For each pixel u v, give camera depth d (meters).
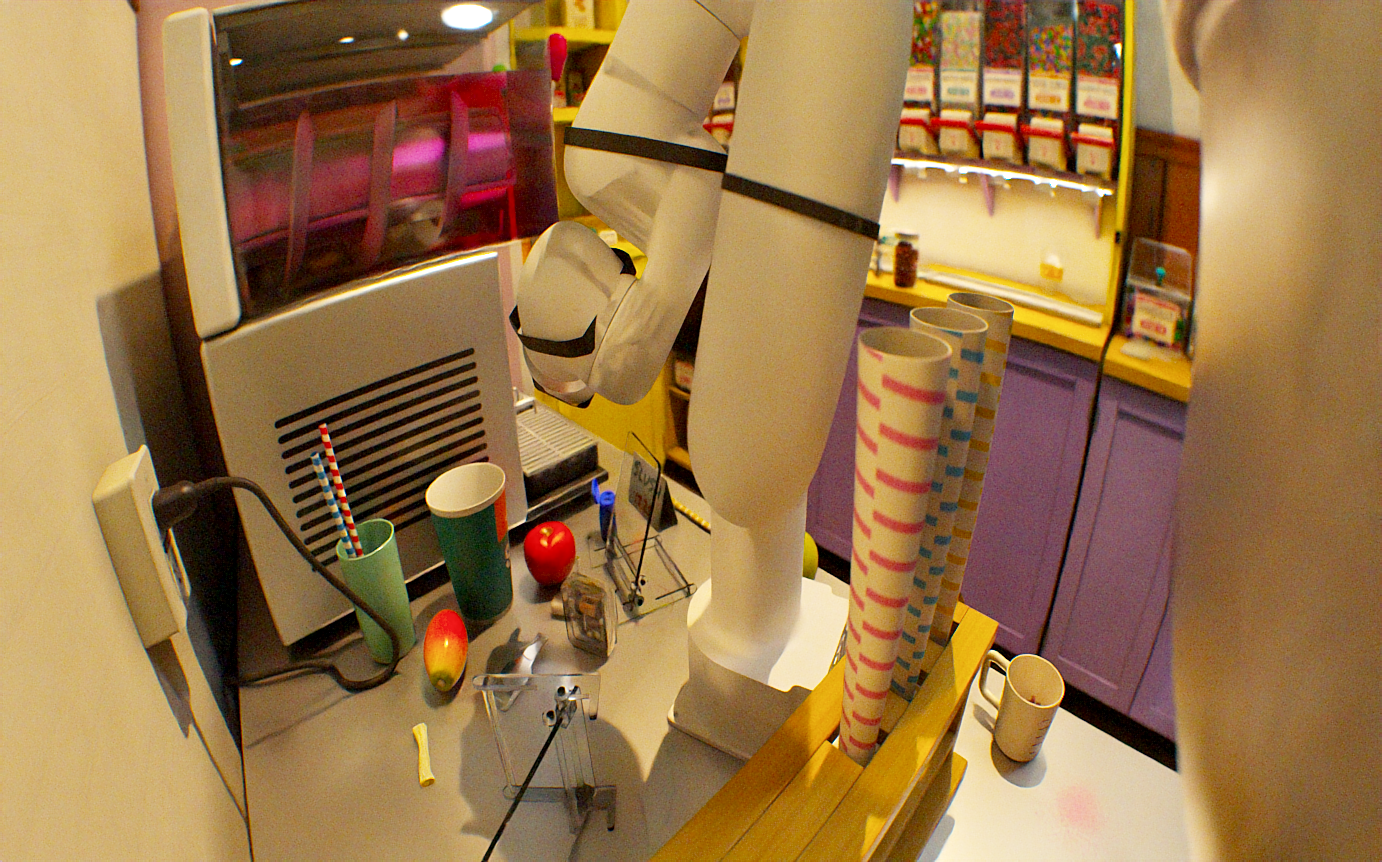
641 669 0.540
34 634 0.154
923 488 0.228
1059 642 1.364
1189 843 0.069
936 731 0.294
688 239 0.349
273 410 0.463
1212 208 0.082
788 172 0.233
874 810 0.258
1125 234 1.319
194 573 0.522
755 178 0.240
